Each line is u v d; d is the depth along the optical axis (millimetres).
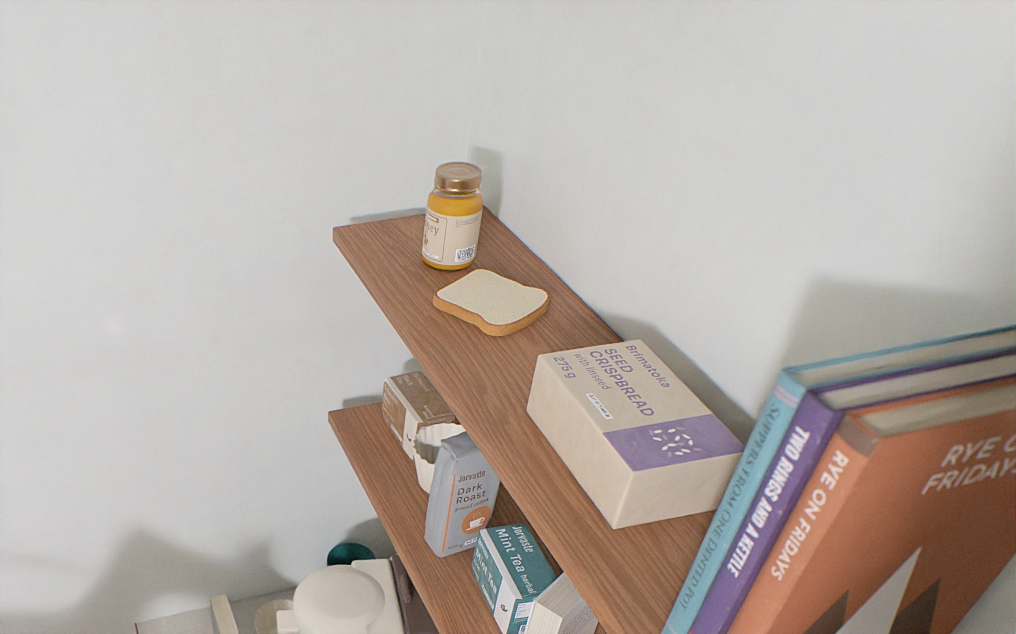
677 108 834
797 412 495
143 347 1342
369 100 1174
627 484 741
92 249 1216
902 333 654
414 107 1196
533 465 841
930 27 586
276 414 1496
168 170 1169
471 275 1070
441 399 1310
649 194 898
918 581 573
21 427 1383
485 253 1136
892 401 479
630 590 727
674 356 913
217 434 1493
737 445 749
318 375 1463
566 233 1058
